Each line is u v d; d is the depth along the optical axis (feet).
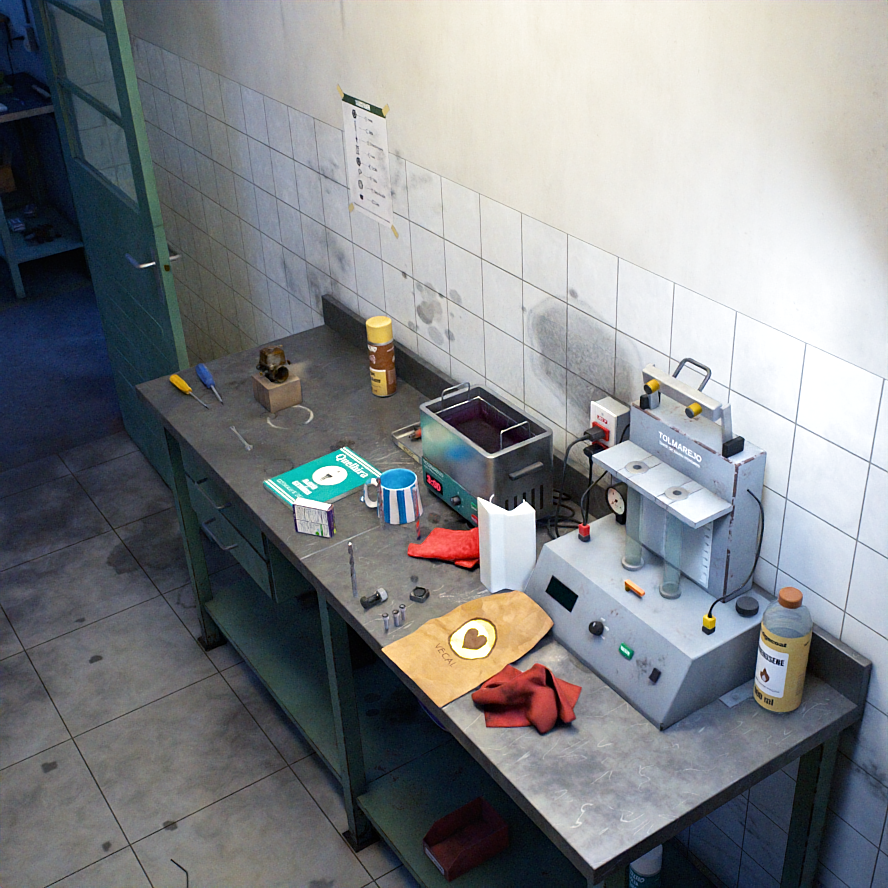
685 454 6.618
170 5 12.001
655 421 6.751
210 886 9.400
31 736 10.921
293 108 10.378
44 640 12.066
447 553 7.905
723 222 6.370
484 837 8.954
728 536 6.535
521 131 7.646
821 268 5.897
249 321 13.085
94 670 11.638
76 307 18.997
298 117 10.352
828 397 6.143
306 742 10.658
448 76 8.151
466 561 7.882
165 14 12.197
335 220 10.404
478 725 6.672
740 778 6.242
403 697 10.284
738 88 5.969
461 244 8.737
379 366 9.760
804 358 6.196
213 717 10.994
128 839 9.844
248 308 12.977
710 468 6.472
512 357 8.653
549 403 8.434
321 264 10.962
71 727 10.990
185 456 10.226
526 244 8.021
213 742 10.724
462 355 9.274
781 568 6.899
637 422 6.900
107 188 12.350
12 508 14.162
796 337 6.195
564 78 7.103
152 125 13.669
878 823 6.916
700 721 6.600
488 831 8.999
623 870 6.087
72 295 19.411
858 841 7.125
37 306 19.118
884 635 6.368
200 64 11.844
